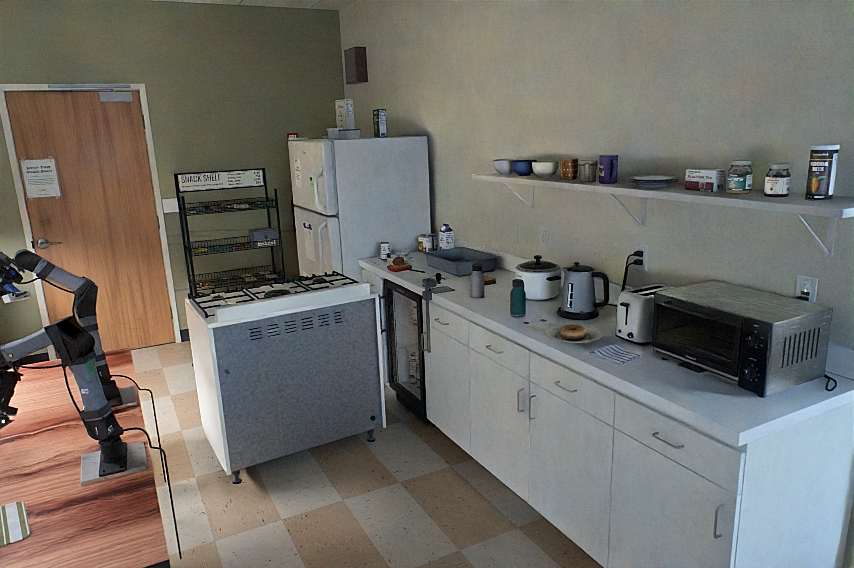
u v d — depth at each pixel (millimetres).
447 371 3313
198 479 3293
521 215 3566
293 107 5533
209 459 3491
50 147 4750
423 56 4307
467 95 3884
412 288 3506
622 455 2196
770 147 2194
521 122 3439
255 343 3098
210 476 3317
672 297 2159
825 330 1980
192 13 5011
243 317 3015
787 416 1825
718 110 2354
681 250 2602
